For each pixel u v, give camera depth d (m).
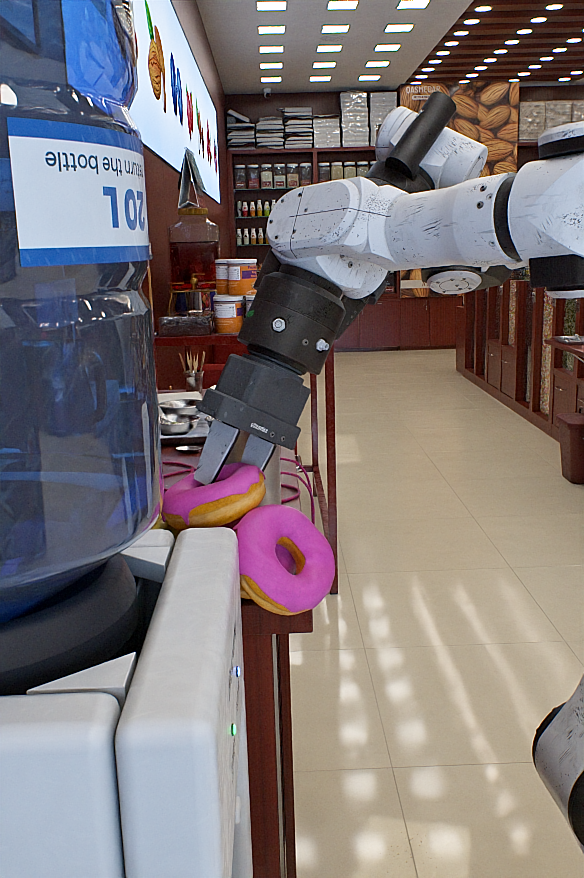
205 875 0.444
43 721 0.434
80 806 0.432
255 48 7.250
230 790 0.529
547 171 0.655
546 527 3.711
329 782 2.005
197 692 0.458
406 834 1.822
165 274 3.604
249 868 0.774
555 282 0.672
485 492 4.246
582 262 0.658
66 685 0.473
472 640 2.691
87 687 0.471
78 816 0.434
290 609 0.747
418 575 3.224
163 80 3.765
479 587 3.097
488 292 6.796
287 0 5.844
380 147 1.018
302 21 6.411
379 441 5.389
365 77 8.663
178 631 0.531
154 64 3.475
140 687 0.466
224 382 0.817
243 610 0.788
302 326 0.801
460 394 6.924
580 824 0.983
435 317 9.659
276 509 0.784
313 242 0.773
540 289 5.566
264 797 0.841
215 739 0.437
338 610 2.939
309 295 0.800
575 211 0.648
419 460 4.898
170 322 2.903
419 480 4.492
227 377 0.816
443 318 9.664
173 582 0.609
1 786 0.429
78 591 0.560
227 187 9.321
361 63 7.992
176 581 0.610
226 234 8.771
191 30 5.321
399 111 1.007
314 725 2.244
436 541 3.580
